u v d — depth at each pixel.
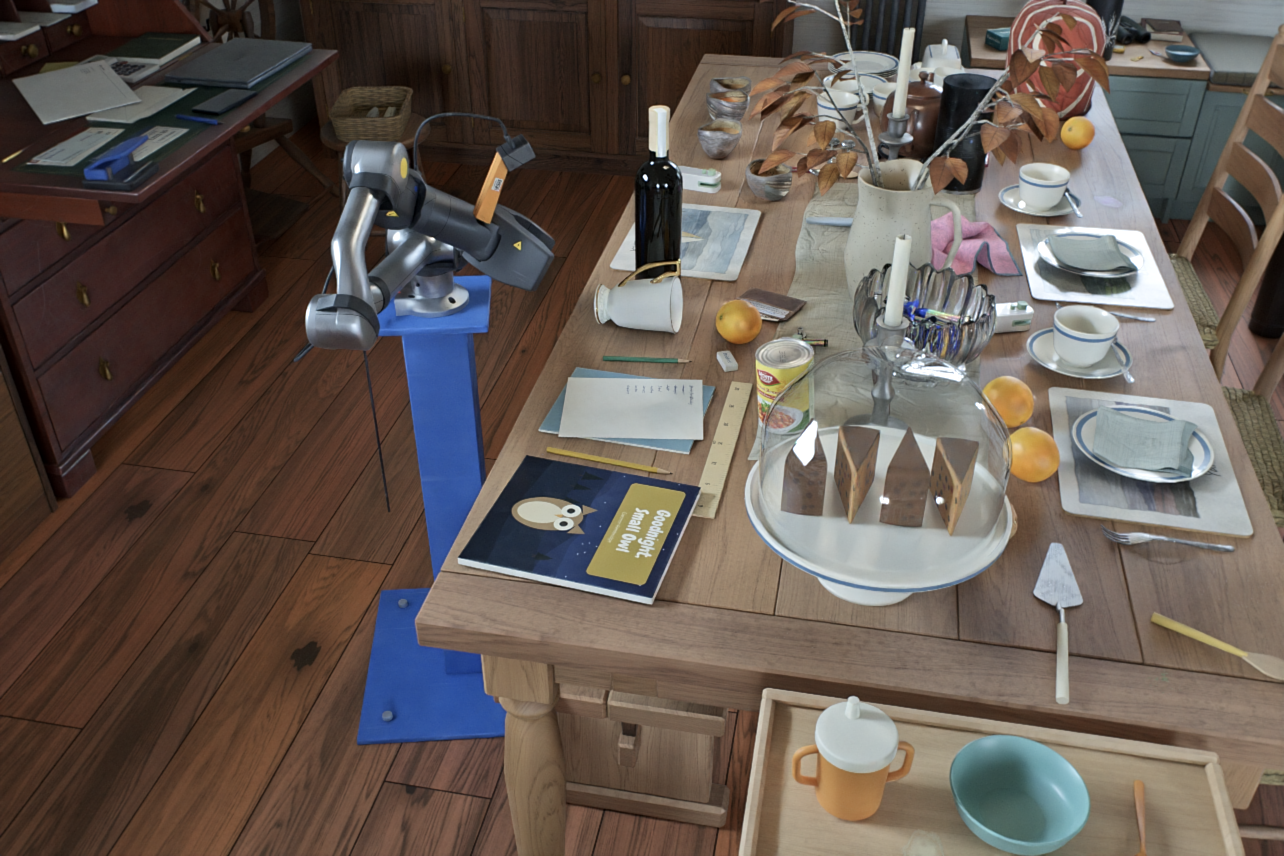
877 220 1.739
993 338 1.759
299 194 4.147
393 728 2.102
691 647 1.224
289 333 3.320
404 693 2.172
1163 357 1.712
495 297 3.497
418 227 1.604
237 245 3.308
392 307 1.808
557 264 3.680
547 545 1.340
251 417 2.963
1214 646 1.218
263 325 3.359
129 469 2.779
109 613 2.370
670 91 4.029
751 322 1.707
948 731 1.138
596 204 4.068
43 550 2.534
